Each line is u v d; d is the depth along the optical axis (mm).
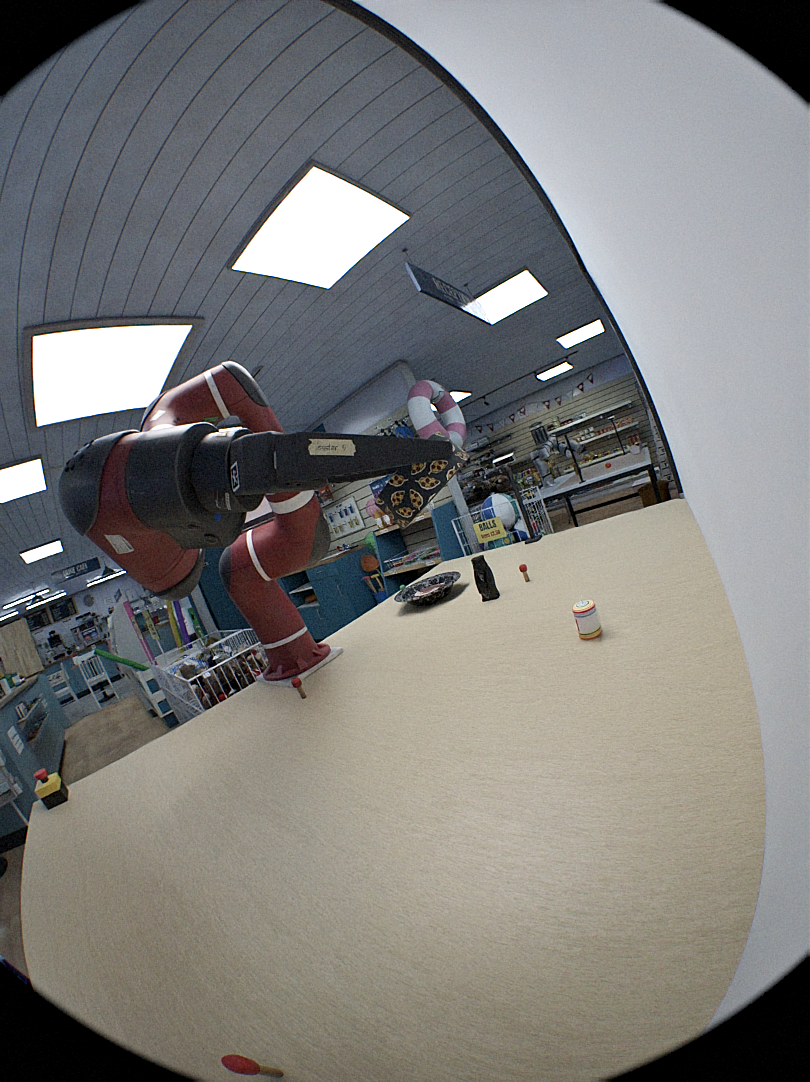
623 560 787
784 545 131
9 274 492
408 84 528
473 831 267
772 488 135
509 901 173
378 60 406
